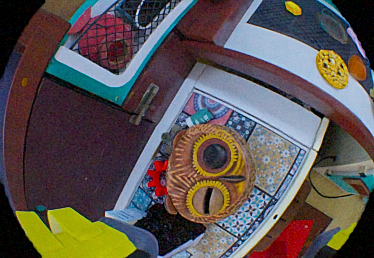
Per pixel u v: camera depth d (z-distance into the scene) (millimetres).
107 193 351
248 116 308
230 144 184
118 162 339
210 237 279
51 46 125
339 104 166
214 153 179
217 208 168
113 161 326
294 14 247
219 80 346
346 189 494
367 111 142
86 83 216
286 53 255
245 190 175
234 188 172
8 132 103
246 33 301
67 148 225
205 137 188
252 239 231
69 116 207
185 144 187
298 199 442
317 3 207
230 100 326
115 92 269
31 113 146
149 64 286
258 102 300
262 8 291
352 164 289
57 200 231
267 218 247
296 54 244
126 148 341
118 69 207
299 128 254
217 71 353
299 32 240
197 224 279
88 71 171
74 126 222
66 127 210
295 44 247
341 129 528
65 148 221
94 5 146
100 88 241
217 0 293
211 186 176
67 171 238
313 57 226
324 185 770
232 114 320
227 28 295
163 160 363
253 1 309
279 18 267
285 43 258
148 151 386
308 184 438
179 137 191
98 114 252
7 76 86
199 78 369
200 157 183
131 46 201
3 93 89
